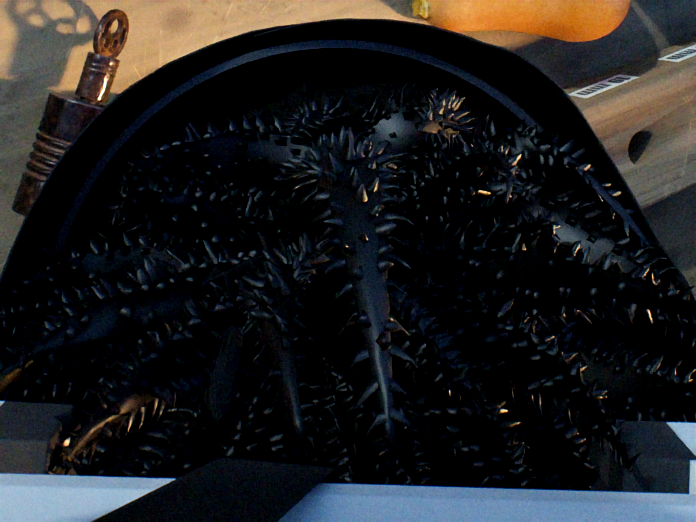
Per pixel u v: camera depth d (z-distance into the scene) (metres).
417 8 0.592
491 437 0.163
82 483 0.098
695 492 0.133
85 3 0.523
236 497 0.085
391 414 0.116
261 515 0.078
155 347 0.162
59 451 0.138
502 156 0.175
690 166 0.636
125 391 0.152
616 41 0.672
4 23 0.506
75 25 0.521
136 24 0.535
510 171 0.170
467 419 0.173
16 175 0.511
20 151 0.512
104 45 0.509
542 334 0.167
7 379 0.163
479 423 0.169
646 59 0.672
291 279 0.158
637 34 0.679
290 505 0.083
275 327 0.148
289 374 0.139
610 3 0.585
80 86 0.503
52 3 0.516
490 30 0.629
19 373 0.165
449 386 0.156
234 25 0.558
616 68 0.667
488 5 0.585
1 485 0.096
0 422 0.138
